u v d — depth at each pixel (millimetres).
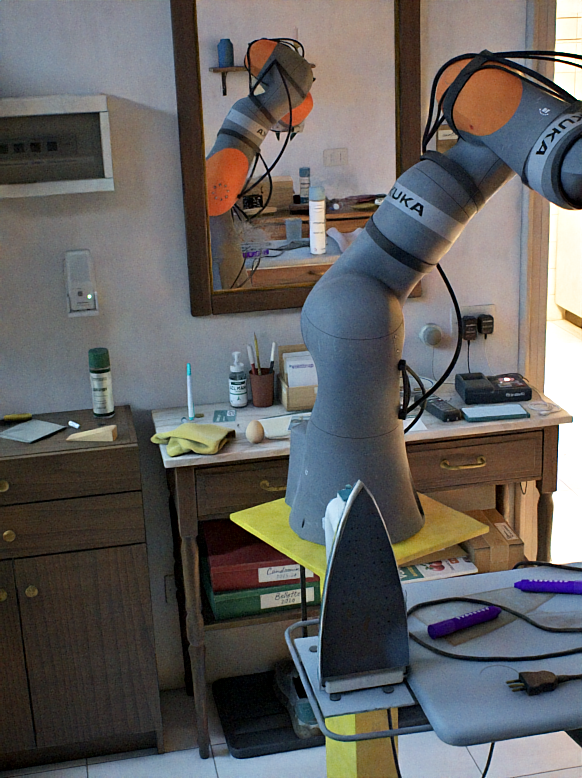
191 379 2700
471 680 1450
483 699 1409
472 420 2638
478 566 2821
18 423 2694
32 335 2710
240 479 2558
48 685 2659
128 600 2636
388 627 1434
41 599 2591
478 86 1720
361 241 1886
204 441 2500
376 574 1408
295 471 2067
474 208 1839
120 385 2790
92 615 2629
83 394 2778
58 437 2592
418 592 1675
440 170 1816
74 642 2640
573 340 6117
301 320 1909
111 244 2684
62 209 2638
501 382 2798
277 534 1981
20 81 2537
